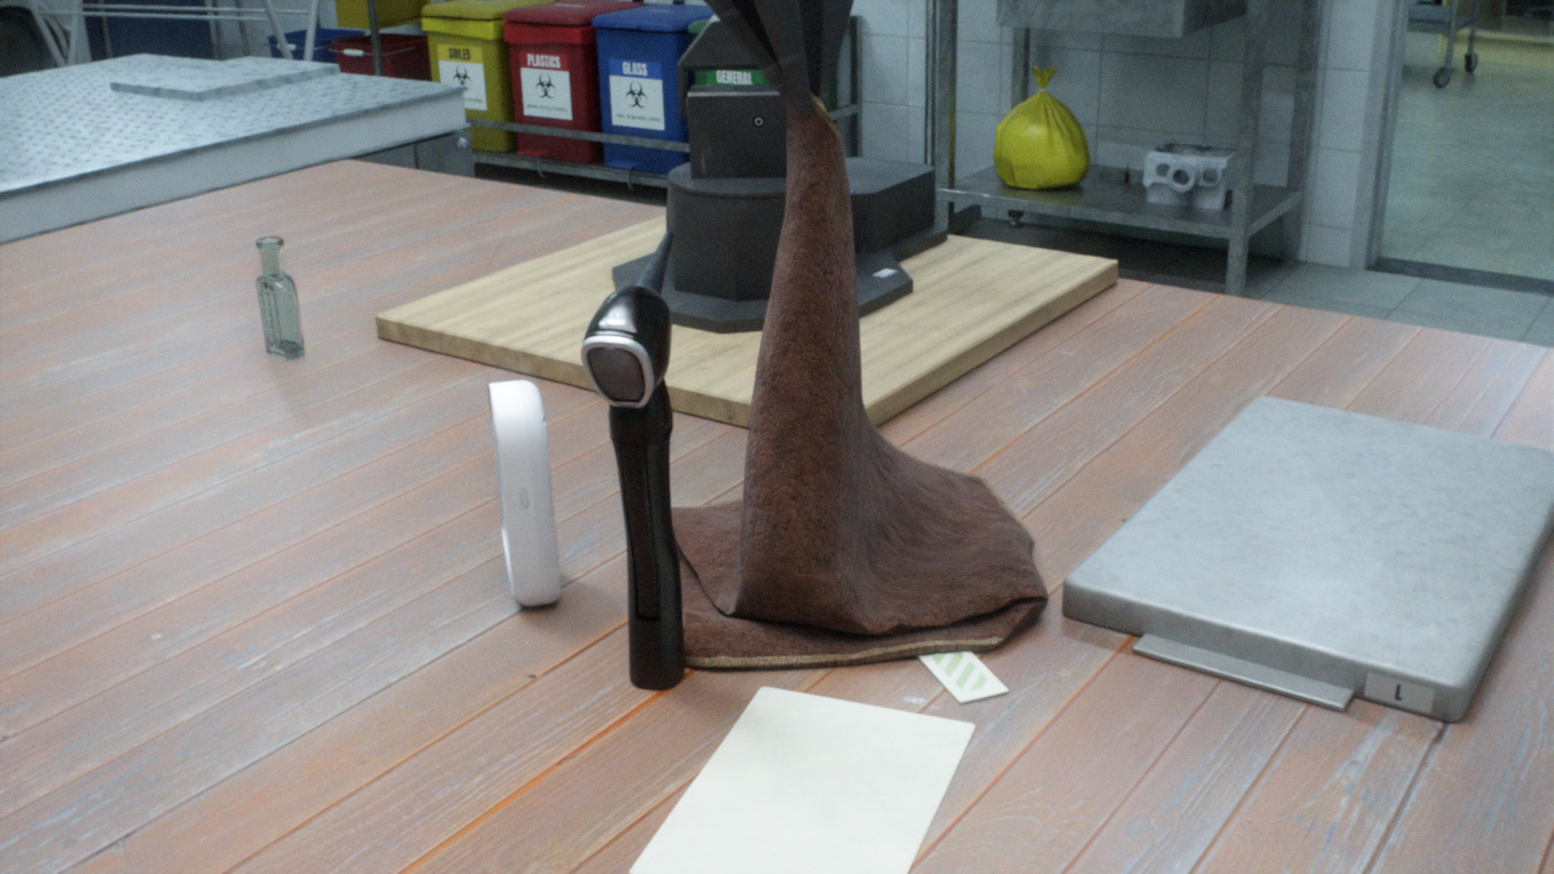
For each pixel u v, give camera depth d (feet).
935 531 2.458
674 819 1.825
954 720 2.007
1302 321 3.483
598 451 2.878
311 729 2.025
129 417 3.102
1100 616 2.220
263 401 3.168
